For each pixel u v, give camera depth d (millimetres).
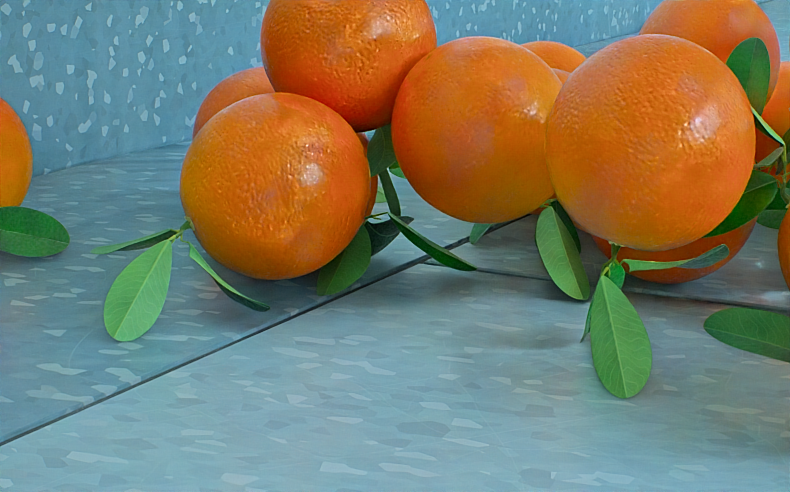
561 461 398
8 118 609
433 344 494
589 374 466
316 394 447
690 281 571
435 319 521
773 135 488
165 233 523
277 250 511
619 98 446
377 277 577
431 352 486
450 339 500
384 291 555
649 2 1429
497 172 517
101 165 780
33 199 701
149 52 814
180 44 836
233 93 640
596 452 404
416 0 547
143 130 817
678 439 414
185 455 399
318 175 507
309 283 564
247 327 510
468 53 522
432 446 408
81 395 443
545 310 533
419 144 521
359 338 500
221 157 506
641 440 413
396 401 442
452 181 520
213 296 546
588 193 453
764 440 413
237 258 515
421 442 410
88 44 771
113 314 495
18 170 608
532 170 521
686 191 447
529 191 526
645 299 547
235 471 389
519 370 470
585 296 546
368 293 552
